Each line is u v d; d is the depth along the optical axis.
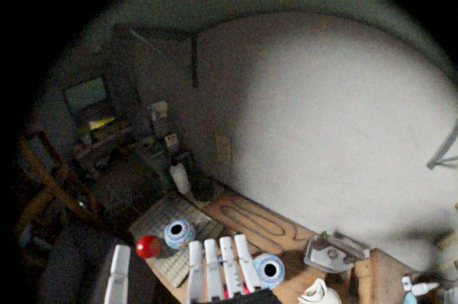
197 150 0.493
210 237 0.361
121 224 0.973
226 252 0.126
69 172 0.407
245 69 0.190
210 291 0.084
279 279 0.238
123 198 1.221
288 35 0.103
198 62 0.206
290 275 0.315
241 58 0.171
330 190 0.293
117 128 1.550
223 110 0.298
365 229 0.290
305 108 0.200
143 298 0.383
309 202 0.362
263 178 0.403
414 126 0.085
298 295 0.273
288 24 0.084
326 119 0.192
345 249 0.249
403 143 0.117
